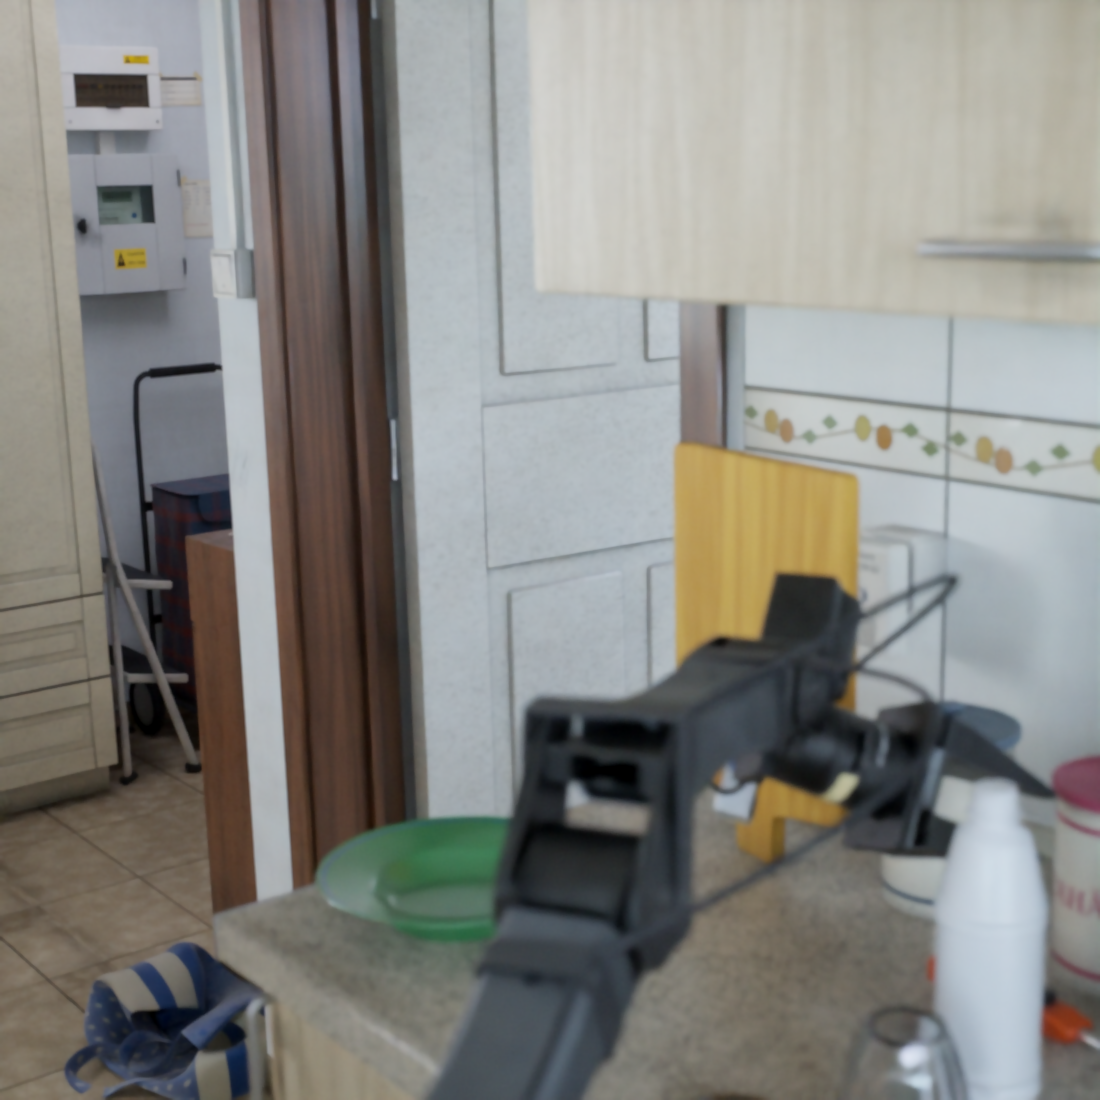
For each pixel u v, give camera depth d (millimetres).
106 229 4270
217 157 2419
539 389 2540
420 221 2372
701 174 1201
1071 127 962
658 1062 1118
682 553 1473
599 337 2578
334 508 2417
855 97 1081
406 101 2330
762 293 1172
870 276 1094
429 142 2360
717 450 1415
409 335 2392
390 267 2513
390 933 1320
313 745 2456
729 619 1428
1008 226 1006
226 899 2964
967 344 1438
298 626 2419
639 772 877
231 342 2470
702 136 1194
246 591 2551
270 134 2276
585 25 1274
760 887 1387
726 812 1216
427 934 1298
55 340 3843
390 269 2513
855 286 1105
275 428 2376
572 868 824
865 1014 1175
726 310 1659
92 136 4329
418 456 2432
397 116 2332
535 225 1357
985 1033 1035
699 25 1180
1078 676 1401
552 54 1309
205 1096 2703
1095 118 949
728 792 1205
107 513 4012
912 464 1504
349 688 2479
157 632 4652
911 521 1516
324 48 2297
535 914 811
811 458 1602
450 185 2389
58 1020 3011
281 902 1381
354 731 2496
